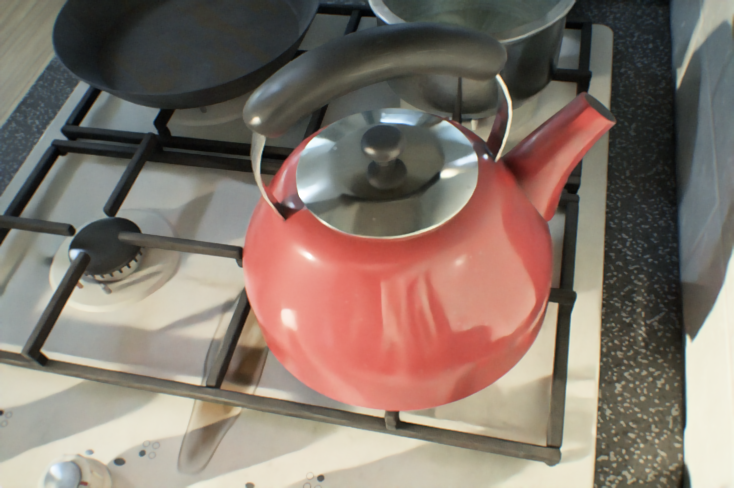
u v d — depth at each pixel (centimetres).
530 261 39.1
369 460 45.0
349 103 65.5
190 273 55.2
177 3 69.7
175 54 64.7
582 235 54.1
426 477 44.0
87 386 50.0
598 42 67.5
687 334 47.8
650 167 58.3
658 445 44.5
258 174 34.1
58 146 63.1
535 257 39.6
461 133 38.7
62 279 50.9
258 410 46.7
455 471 44.1
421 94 56.1
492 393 47.0
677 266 52.3
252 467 45.4
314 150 38.6
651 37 68.2
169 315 53.0
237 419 47.5
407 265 35.2
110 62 64.9
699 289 46.5
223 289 54.0
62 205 60.8
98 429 47.9
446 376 39.0
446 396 41.1
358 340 37.3
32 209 60.8
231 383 49.0
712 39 51.8
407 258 35.2
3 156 66.1
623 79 64.9
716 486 37.2
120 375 48.3
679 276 52.6
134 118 66.8
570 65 65.9
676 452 44.1
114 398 49.2
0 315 54.4
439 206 35.4
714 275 43.6
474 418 46.1
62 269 56.1
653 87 64.0
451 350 37.7
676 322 49.6
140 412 48.4
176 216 58.9
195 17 68.0
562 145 38.9
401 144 35.3
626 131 61.0
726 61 47.4
